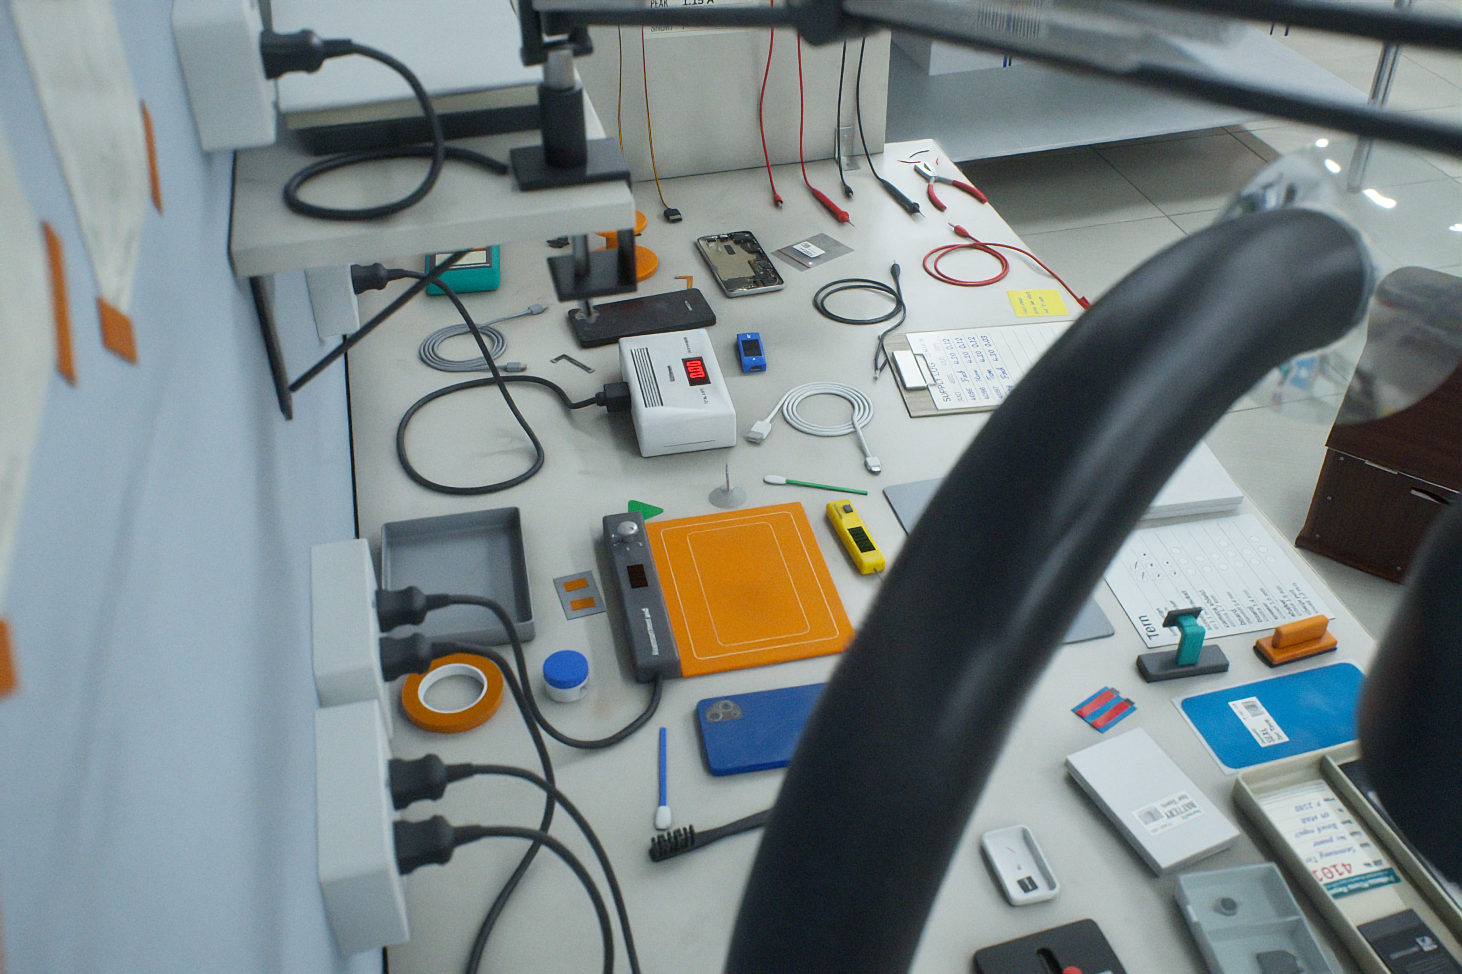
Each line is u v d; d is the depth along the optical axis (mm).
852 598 1220
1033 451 477
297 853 659
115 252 473
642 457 1387
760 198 1836
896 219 1784
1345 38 322
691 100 1828
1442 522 341
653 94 1810
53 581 346
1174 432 493
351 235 758
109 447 424
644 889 983
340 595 879
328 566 901
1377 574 2398
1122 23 406
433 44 890
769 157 1904
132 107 545
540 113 793
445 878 992
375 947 753
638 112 1820
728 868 997
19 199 368
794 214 1798
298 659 773
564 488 1349
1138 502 487
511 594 1226
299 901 642
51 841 313
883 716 466
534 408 1457
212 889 467
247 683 598
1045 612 470
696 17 594
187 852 440
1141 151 3778
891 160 1923
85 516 385
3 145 361
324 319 1243
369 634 850
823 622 1189
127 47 558
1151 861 985
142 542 447
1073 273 3254
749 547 1268
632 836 1020
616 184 802
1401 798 340
